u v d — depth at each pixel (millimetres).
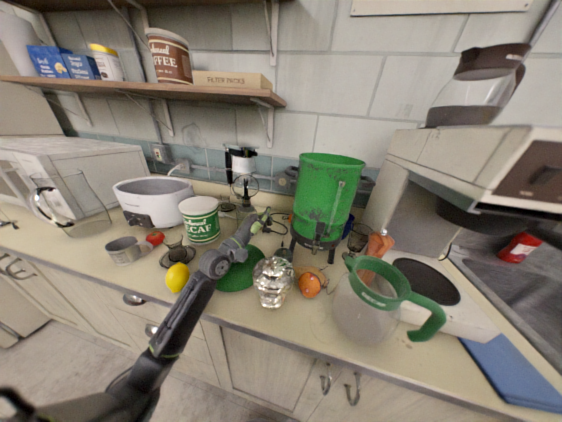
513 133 222
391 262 521
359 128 671
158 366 303
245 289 469
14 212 702
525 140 209
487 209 269
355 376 407
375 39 546
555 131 199
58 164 591
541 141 204
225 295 448
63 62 687
